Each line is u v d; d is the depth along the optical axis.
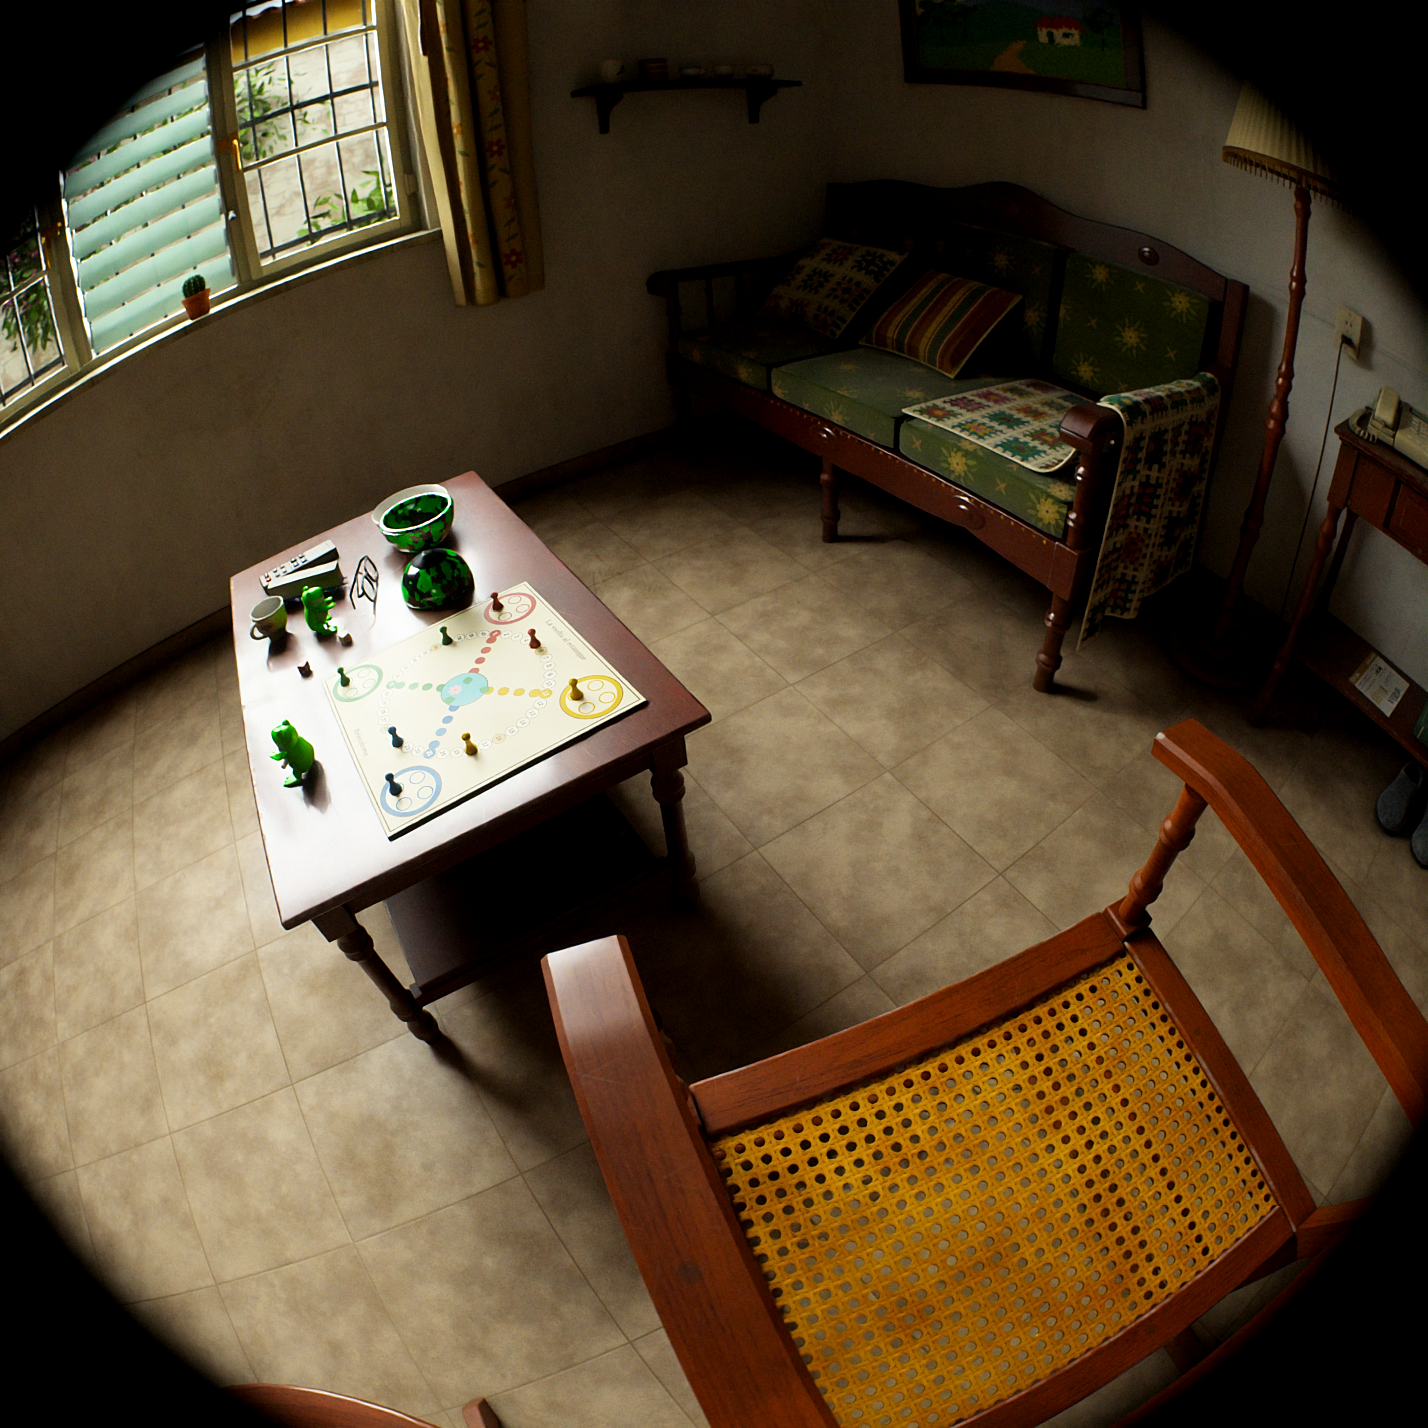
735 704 1.614
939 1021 0.644
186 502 1.748
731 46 1.743
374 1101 1.010
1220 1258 0.402
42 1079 0.931
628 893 1.140
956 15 1.392
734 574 1.966
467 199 1.550
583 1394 0.669
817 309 2.073
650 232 2.074
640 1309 0.774
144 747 1.660
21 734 1.678
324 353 1.767
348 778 0.915
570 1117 0.999
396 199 1.649
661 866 1.165
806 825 1.371
